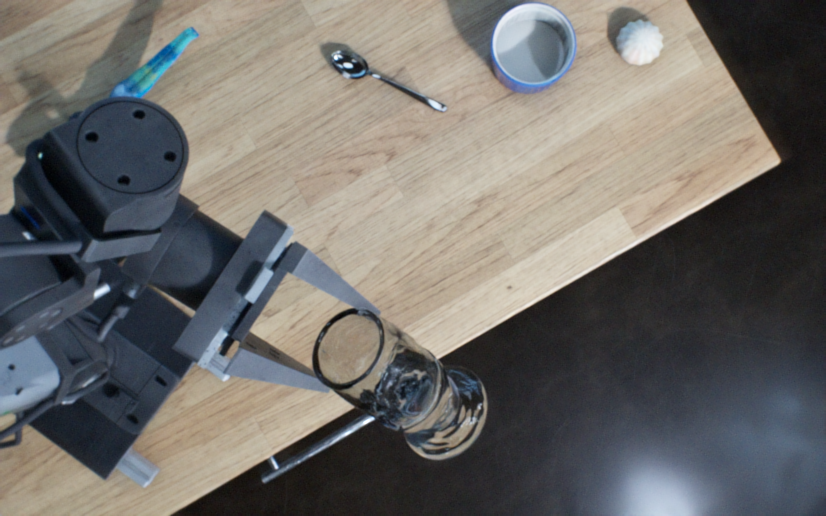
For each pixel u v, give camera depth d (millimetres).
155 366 954
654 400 1783
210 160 999
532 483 1777
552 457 1779
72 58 1004
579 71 1003
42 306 511
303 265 561
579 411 1782
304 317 992
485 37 1005
